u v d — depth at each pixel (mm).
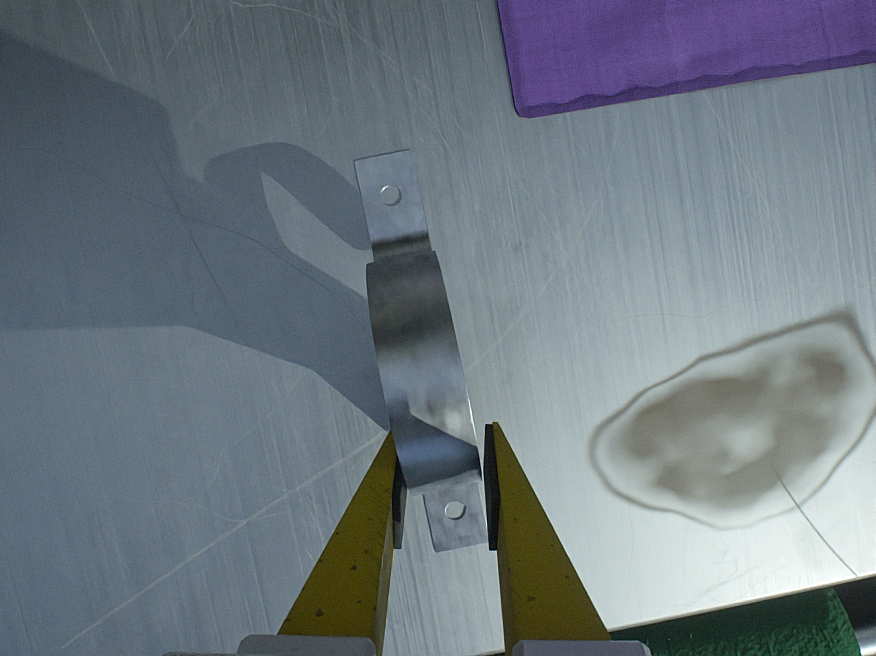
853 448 219
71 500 212
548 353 213
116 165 204
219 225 207
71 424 210
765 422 217
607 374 214
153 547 215
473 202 208
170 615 217
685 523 220
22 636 216
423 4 203
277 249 208
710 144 209
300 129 205
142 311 208
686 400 215
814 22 206
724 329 214
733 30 203
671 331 214
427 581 218
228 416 212
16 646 216
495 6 204
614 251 211
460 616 220
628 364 214
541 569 125
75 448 211
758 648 256
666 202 210
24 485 211
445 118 206
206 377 210
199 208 206
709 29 203
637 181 210
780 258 213
